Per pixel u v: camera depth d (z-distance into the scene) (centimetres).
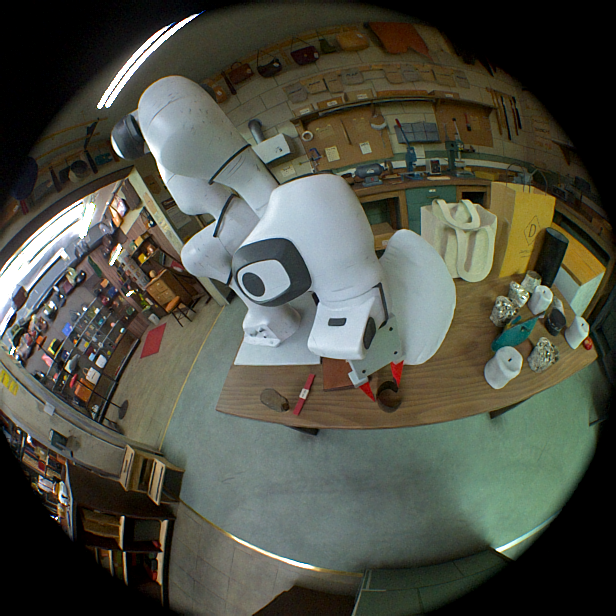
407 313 30.5
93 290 235.6
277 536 56.0
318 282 18.5
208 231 34.5
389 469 69.8
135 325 343.8
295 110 97.4
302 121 115.4
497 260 37.6
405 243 35.4
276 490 79.4
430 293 31.0
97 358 233.1
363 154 134.0
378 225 176.0
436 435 71.0
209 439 117.5
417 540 33.2
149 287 277.6
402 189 114.6
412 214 128.1
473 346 32.3
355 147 129.9
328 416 36.9
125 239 241.0
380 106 89.4
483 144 73.8
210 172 17.7
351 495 66.6
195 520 66.0
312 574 32.2
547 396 38.6
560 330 16.0
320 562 38.6
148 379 210.8
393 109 88.2
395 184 111.0
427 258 33.1
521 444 36.5
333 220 14.0
